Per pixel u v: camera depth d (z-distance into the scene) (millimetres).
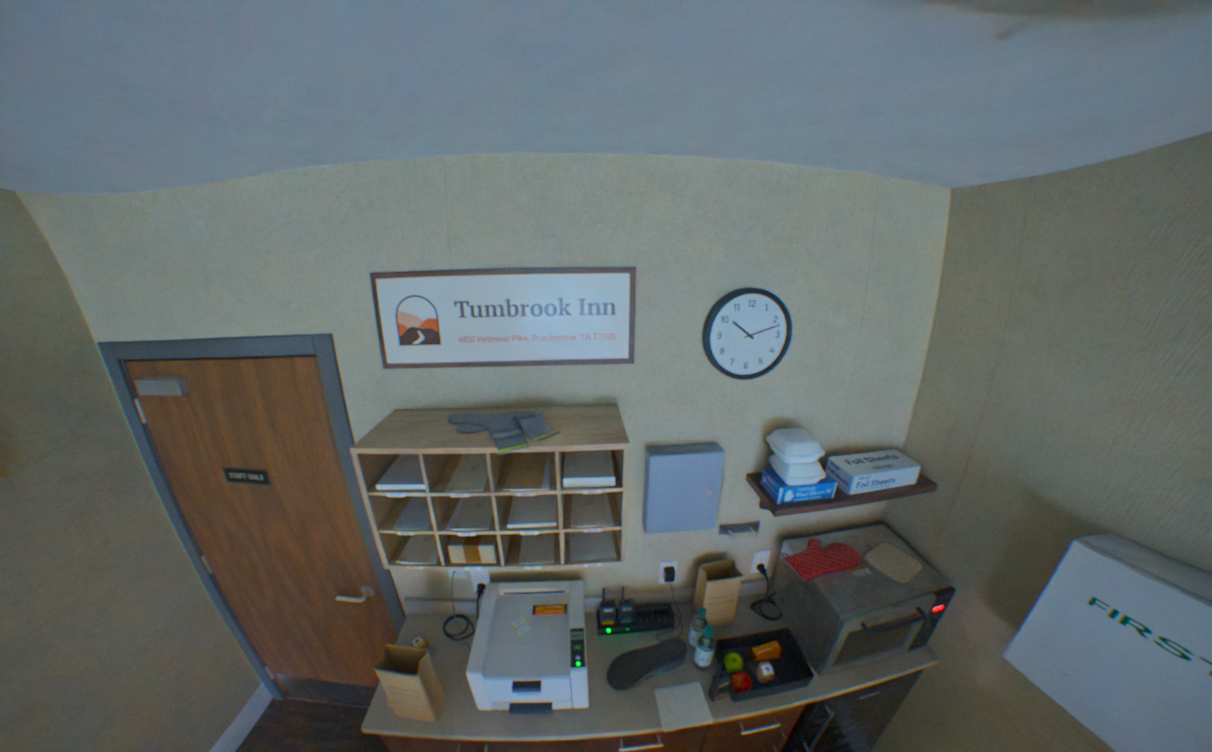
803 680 1015
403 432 972
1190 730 555
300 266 995
